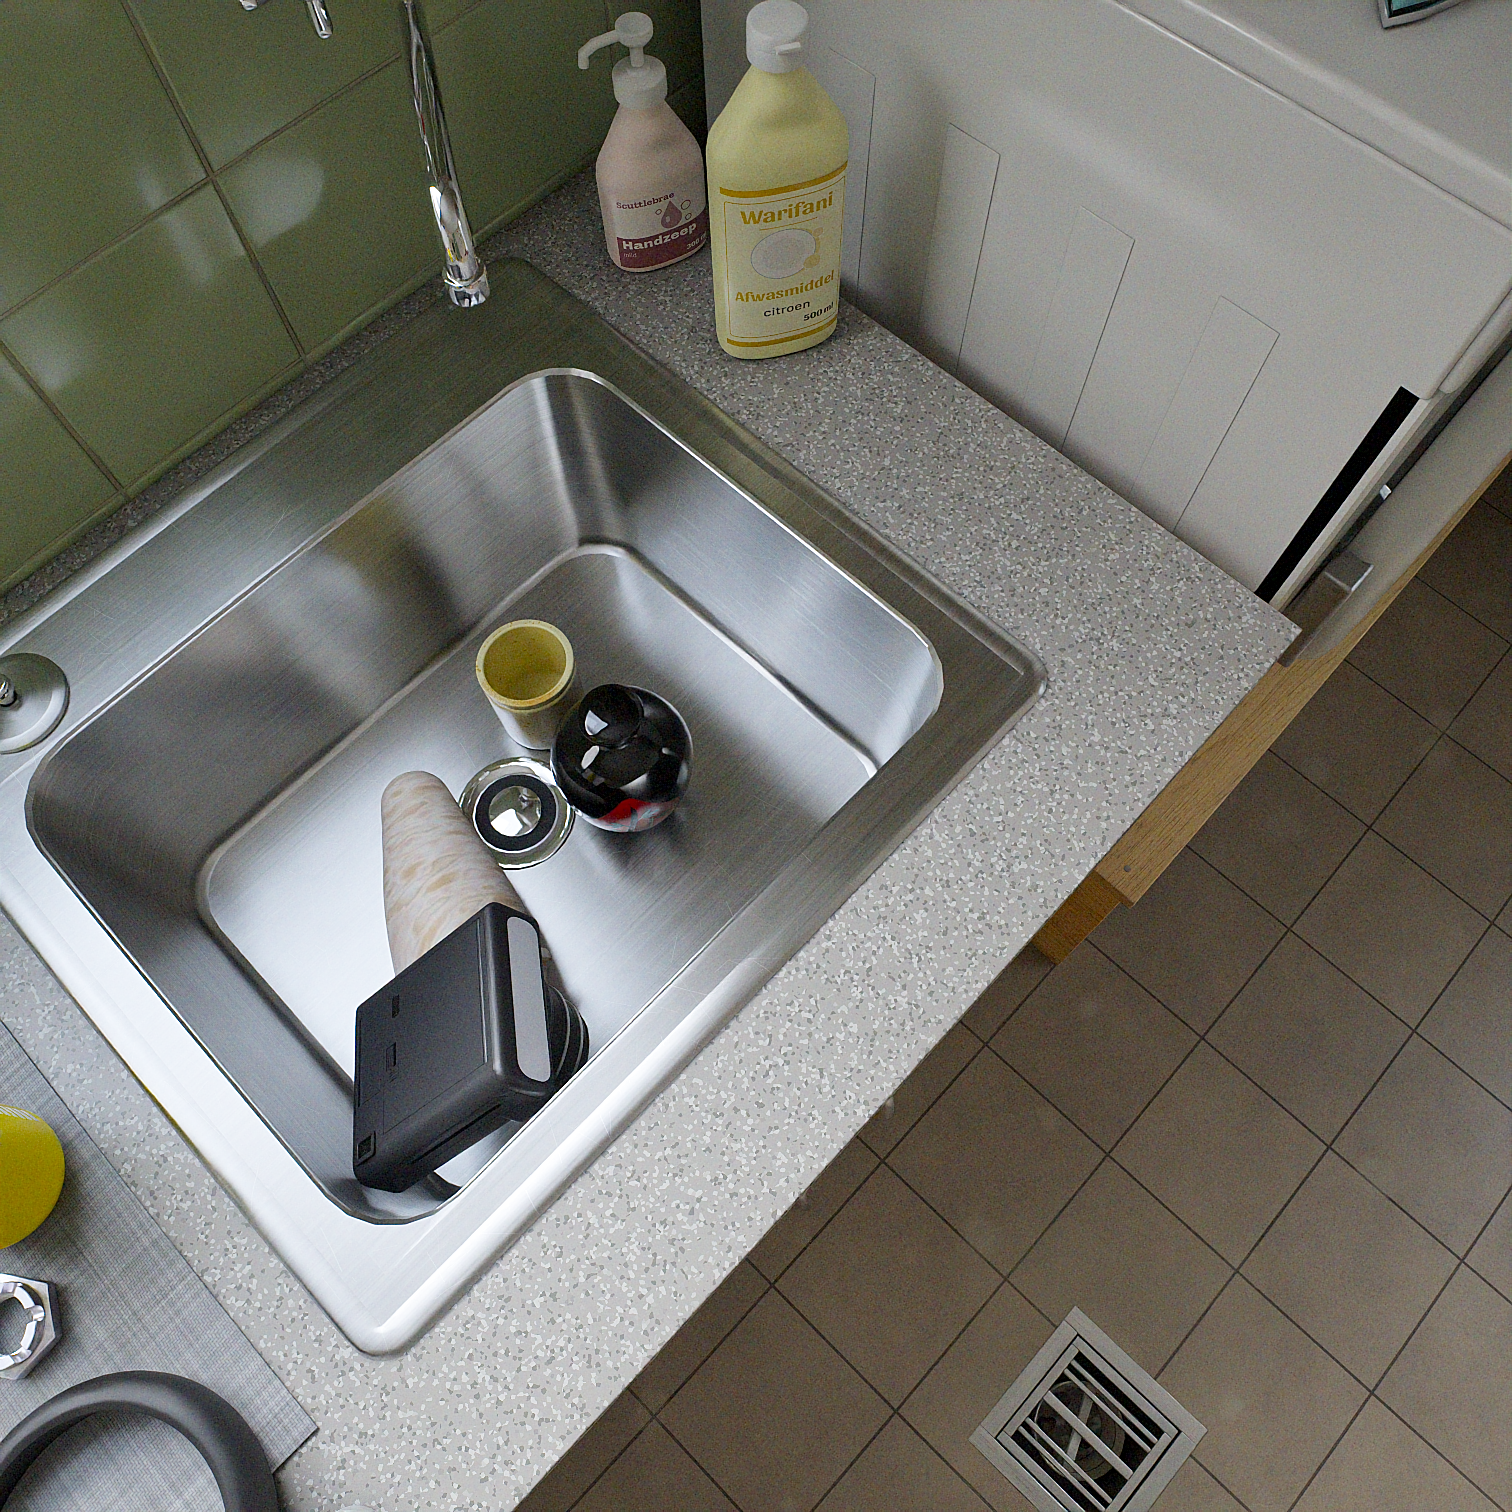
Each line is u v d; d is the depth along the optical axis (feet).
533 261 2.830
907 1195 4.817
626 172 2.552
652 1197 2.017
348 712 2.981
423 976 2.309
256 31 2.100
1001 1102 4.955
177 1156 2.048
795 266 2.459
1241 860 5.349
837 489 2.567
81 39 1.888
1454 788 5.472
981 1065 5.014
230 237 2.343
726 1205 2.011
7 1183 1.820
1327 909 5.257
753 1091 2.083
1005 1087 4.978
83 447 2.415
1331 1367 4.547
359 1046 2.360
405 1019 2.288
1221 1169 4.840
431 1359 1.922
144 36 1.966
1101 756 2.321
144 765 2.561
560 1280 1.967
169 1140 2.058
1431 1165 4.831
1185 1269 4.694
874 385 2.674
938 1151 4.882
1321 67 1.761
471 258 1.798
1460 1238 4.720
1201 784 4.298
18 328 2.136
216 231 2.311
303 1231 1.992
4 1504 1.833
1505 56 1.769
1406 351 1.979
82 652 2.425
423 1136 2.120
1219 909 5.263
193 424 2.580
